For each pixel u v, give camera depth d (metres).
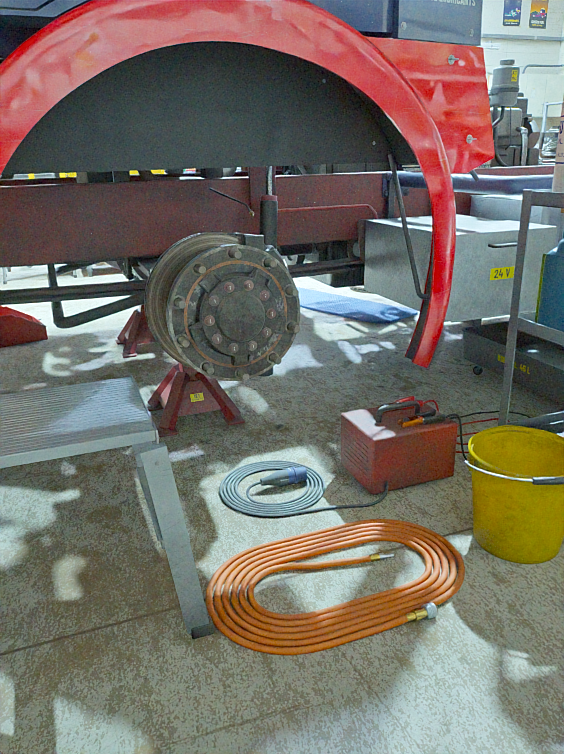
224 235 1.858
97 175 2.292
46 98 1.389
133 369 3.064
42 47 1.350
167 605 1.456
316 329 3.672
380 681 1.234
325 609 1.409
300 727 1.140
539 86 9.446
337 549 1.641
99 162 1.736
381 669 1.263
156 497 1.216
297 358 3.167
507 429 1.719
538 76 9.386
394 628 1.370
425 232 2.146
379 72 1.638
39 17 1.844
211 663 1.288
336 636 1.337
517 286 1.795
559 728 1.126
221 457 2.157
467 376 2.862
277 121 1.883
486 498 1.559
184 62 1.734
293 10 1.512
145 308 1.857
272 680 1.243
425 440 1.879
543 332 1.729
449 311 2.096
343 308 4.064
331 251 2.827
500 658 1.283
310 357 3.177
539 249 2.151
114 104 1.707
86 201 2.214
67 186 2.177
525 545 1.542
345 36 1.576
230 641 1.344
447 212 1.880
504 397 1.918
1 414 1.289
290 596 1.476
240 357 1.720
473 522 1.668
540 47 9.642
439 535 1.667
